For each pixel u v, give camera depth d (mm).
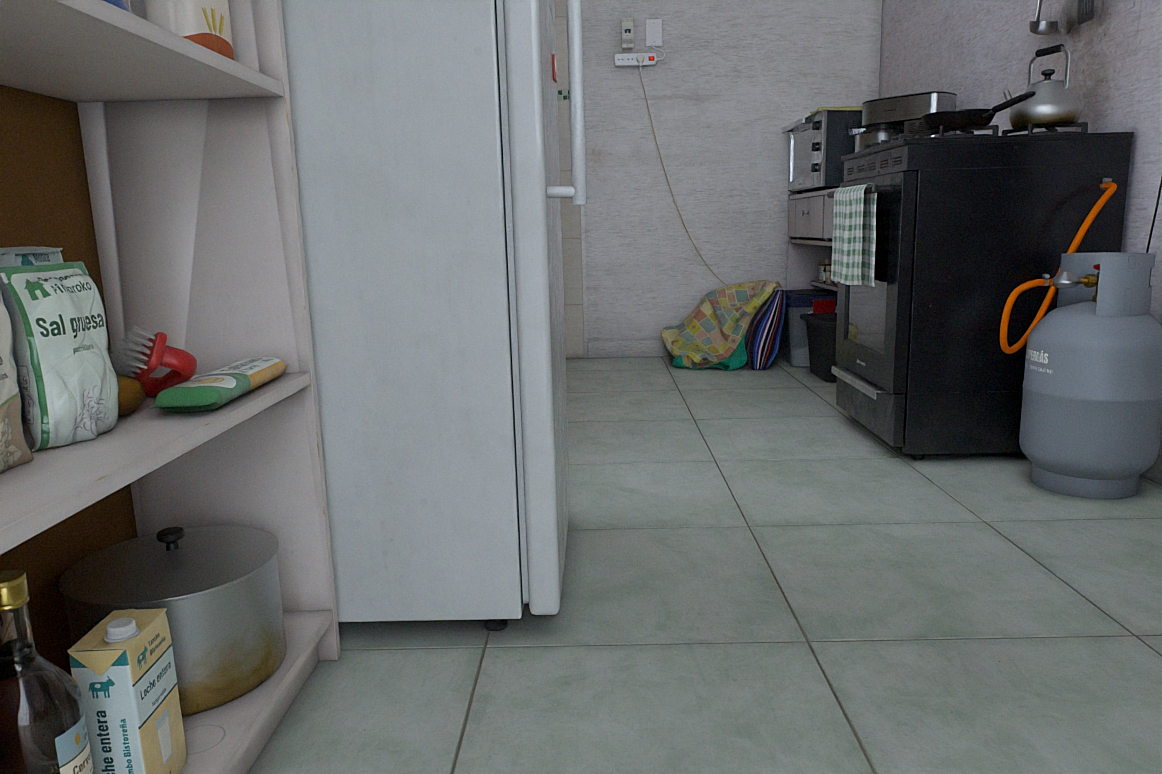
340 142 1224
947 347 2239
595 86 4068
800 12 3989
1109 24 2242
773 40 4016
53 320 806
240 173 1179
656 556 1708
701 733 1110
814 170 3520
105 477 719
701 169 4138
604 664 1292
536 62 1200
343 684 1255
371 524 1341
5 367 738
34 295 799
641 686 1227
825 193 3473
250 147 1171
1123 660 1263
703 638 1365
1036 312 2217
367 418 1306
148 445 821
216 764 932
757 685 1222
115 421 889
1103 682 1205
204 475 1268
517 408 1312
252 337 1225
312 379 1238
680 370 3882
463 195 1237
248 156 1174
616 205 4179
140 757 840
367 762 1069
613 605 1493
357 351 1286
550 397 1299
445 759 1070
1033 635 1345
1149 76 2084
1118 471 1934
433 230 1248
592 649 1339
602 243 4217
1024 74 2686
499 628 1408
